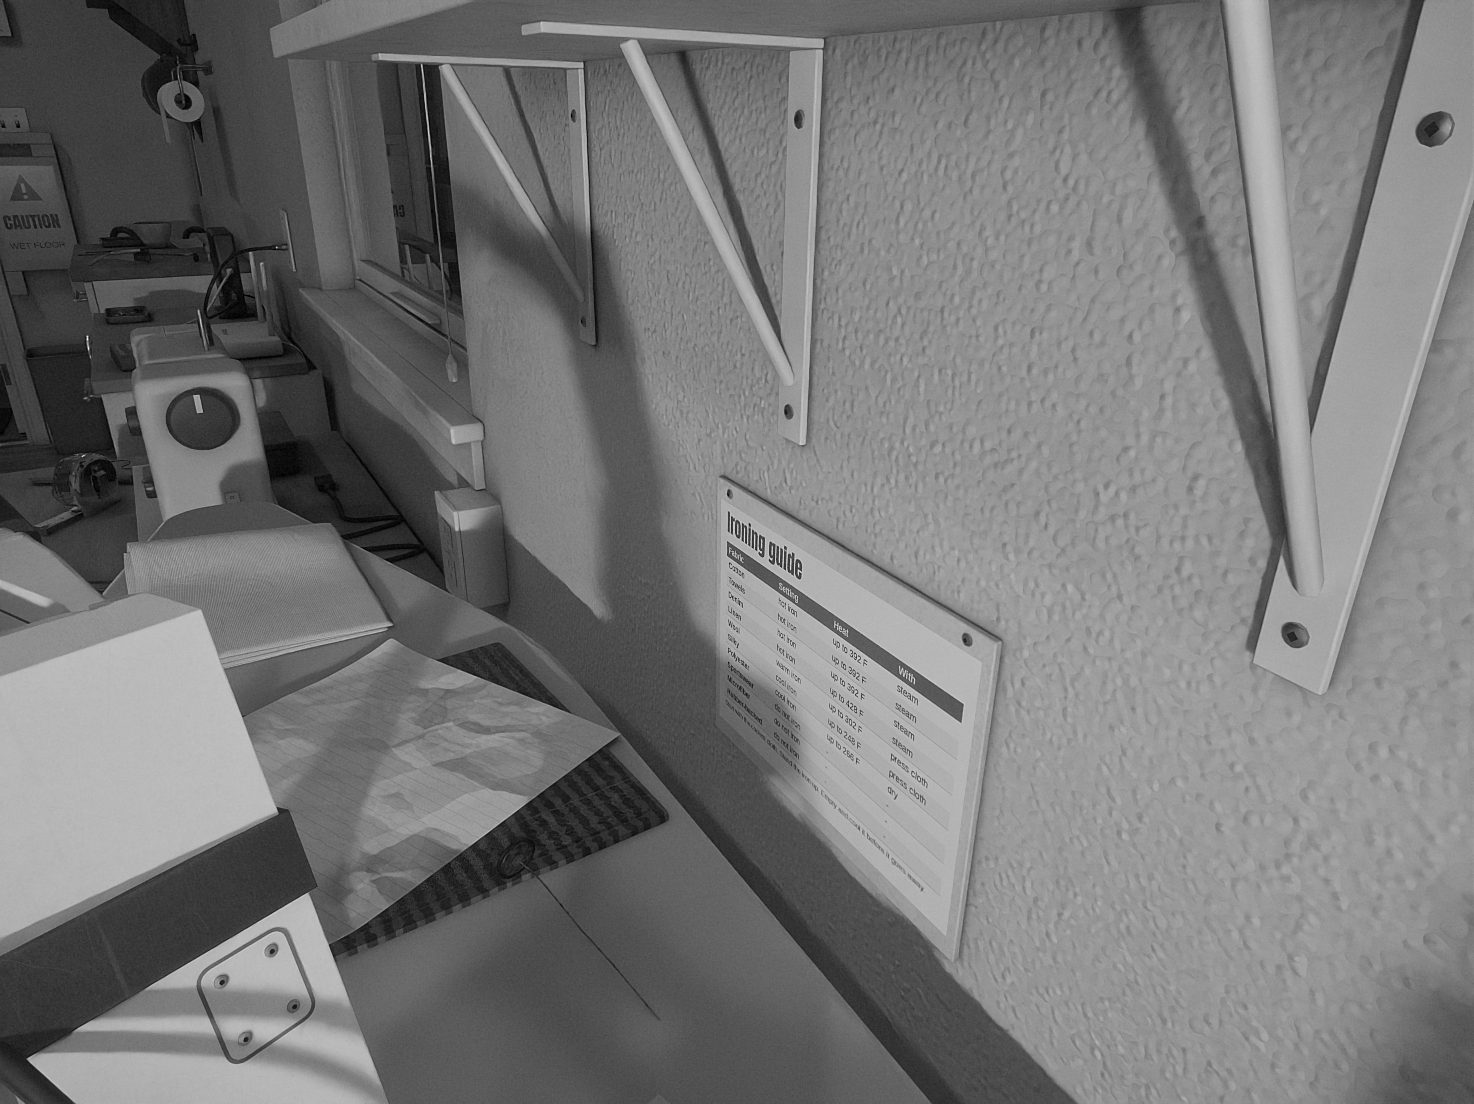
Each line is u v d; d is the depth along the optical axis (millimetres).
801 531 514
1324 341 271
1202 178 292
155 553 839
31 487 1538
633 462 699
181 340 1257
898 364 428
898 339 425
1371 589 273
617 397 702
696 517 629
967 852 445
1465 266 238
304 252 1850
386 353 1297
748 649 591
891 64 396
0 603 230
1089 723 373
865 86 412
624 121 608
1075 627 369
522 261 818
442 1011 439
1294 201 270
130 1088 175
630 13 336
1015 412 374
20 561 233
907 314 417
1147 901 365
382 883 506
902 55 389
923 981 506
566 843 536
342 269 1754
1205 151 289
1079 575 363
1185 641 328
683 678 697
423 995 447
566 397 791
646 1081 408
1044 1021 429
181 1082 181
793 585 531
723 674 627
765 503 543
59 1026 165
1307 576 274
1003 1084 464
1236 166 282
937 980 495
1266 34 188
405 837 538
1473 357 241
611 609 796
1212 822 333
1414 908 279
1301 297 274
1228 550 308
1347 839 293
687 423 614
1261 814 316
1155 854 357
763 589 561
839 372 466
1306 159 265
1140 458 330
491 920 489
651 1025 434
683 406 614
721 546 595
